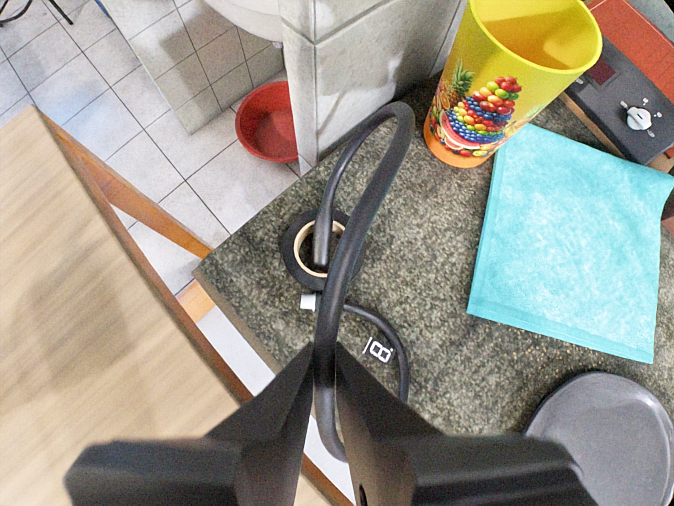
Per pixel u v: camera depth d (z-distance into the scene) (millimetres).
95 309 222
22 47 1259
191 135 1157
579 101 274
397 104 157
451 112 216
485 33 149
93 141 1149
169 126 1164
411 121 137
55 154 248
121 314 222
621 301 240
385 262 251
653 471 211
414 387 232
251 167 1132
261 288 245
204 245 711
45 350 214
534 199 257
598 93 261
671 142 239
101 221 236
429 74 309
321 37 161
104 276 227
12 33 1278
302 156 314
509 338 241
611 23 302
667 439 216
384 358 222
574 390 222
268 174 1127
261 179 1123
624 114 254
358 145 208
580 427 219
